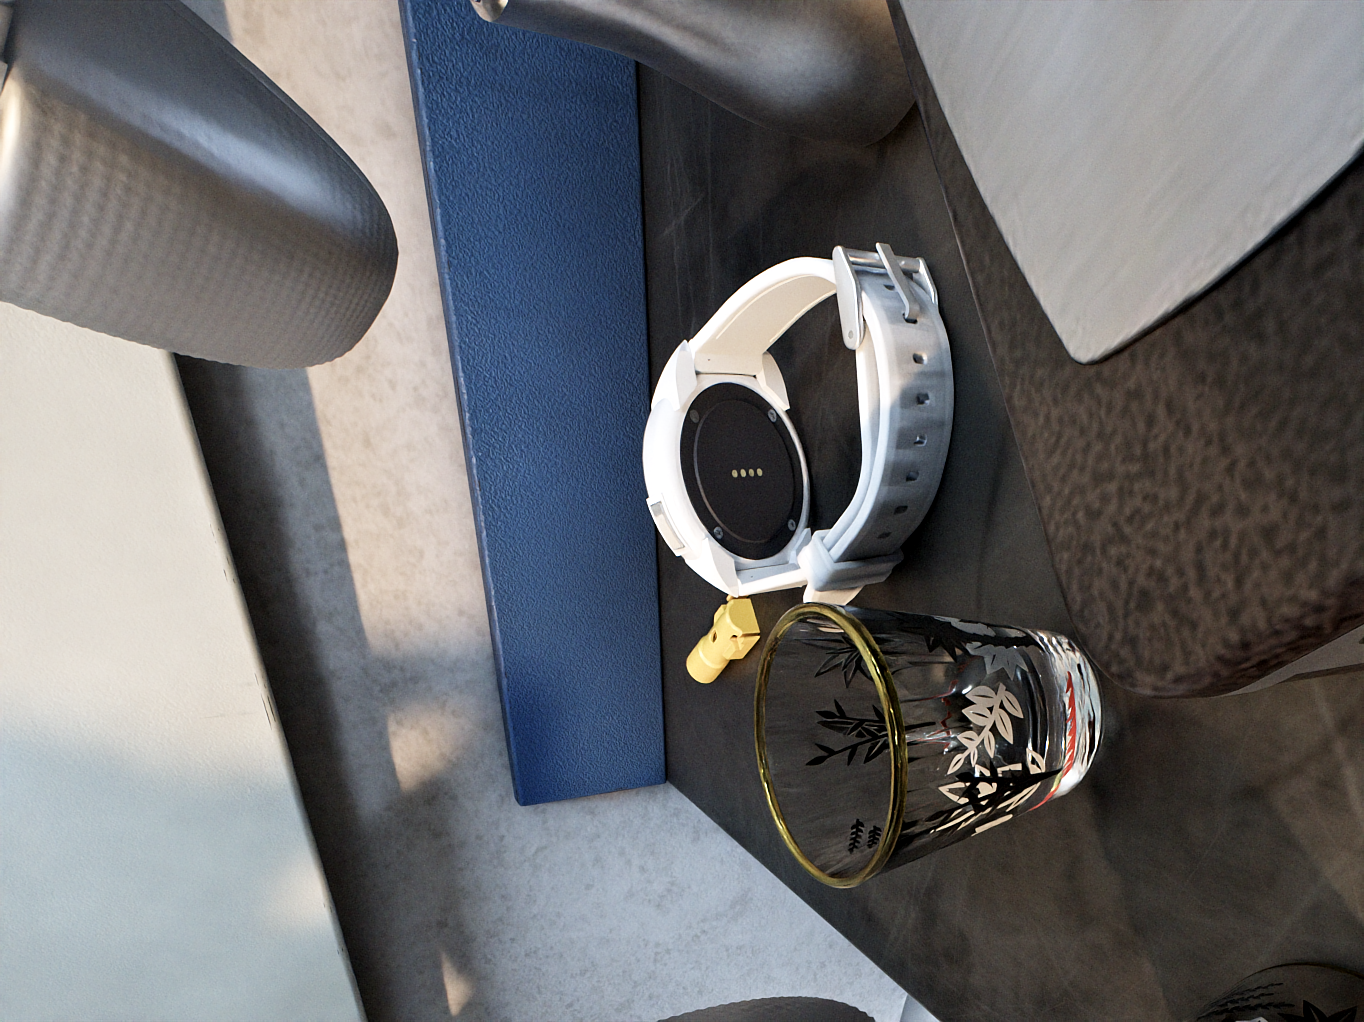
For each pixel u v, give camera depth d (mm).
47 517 212
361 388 263
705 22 150
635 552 315
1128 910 182
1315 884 147
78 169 65
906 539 205
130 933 267
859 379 175
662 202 257
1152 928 178
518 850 364
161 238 71
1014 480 177
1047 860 198
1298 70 71
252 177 72
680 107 238
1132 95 83
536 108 242
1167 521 93
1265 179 75
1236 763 153
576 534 302
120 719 239
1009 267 102
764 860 314
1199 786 161
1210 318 84
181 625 235
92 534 217
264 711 255
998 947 220
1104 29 84
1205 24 76
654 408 207
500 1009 399
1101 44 84
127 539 221
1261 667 93
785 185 211
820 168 200
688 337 265
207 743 252
